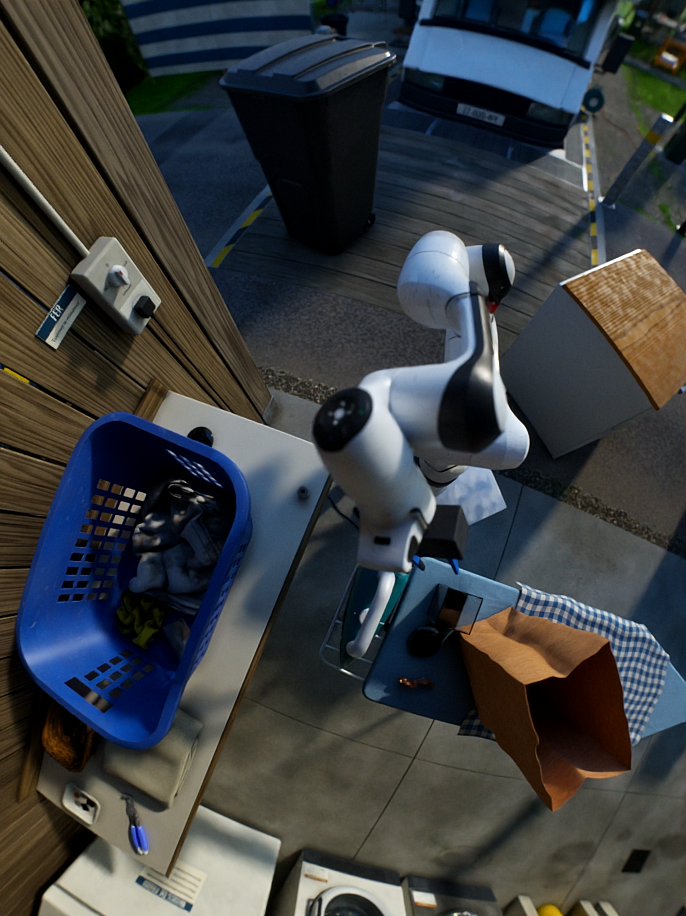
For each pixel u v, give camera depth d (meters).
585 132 2.483
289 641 1.535
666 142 2.558
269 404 1.651
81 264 0.428
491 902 1.031
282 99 0.904
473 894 1.083
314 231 1.813
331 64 0.837
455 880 1.174
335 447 0.302
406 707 0.680
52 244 0.371
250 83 0.901
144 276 0.597
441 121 2.435
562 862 1.146
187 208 2.192
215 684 0.688
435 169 2.214
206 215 2.153
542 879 1.128
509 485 1.652
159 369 0.789
